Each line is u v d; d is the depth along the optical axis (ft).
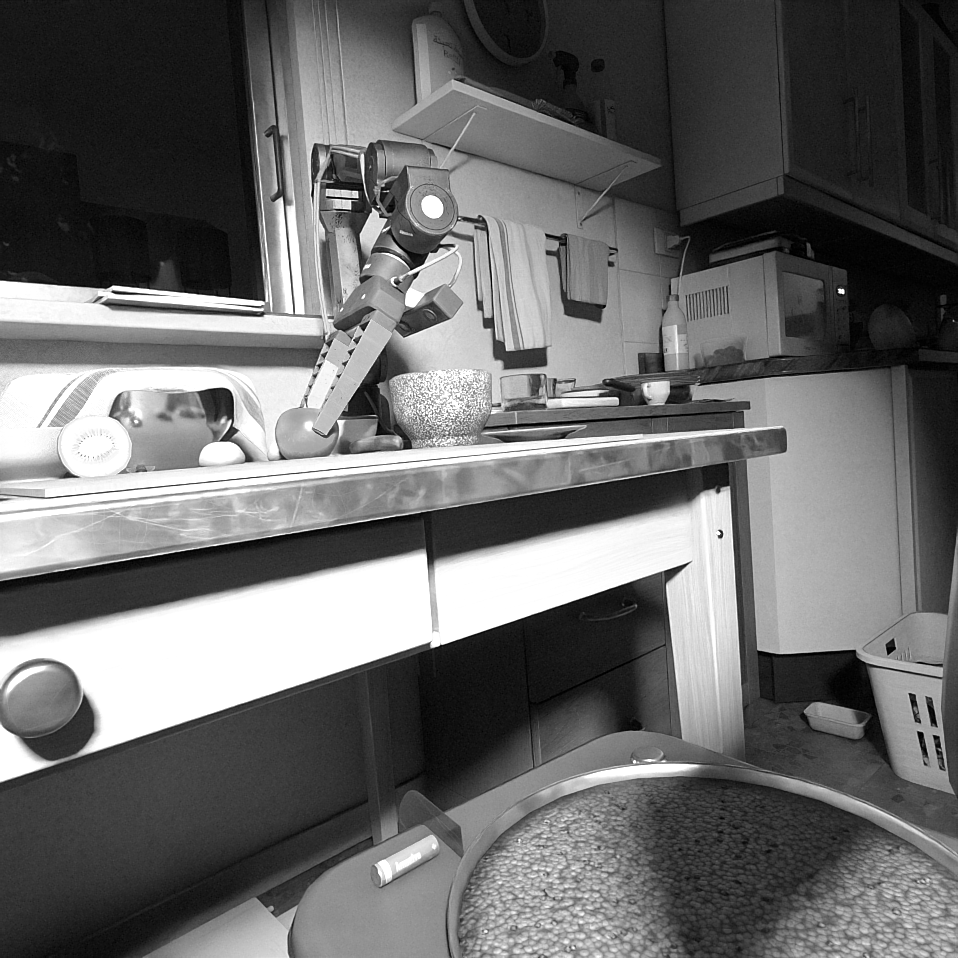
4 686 0.856
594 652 4.071
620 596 4.249
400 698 4.540
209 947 3.102
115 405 2.487
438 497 1.262
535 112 4.545
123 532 0.905
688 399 5.221
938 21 10.201
